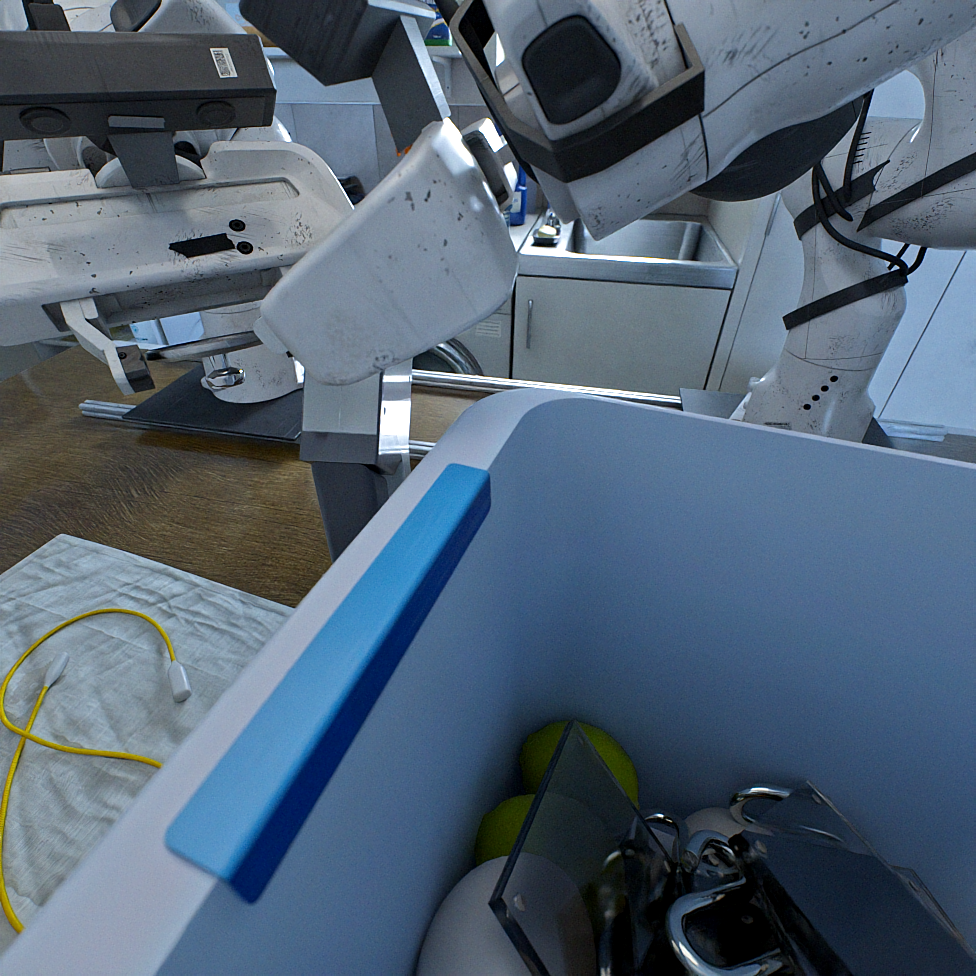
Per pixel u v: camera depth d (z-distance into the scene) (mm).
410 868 176
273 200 299
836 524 204
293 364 866
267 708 105
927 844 282
